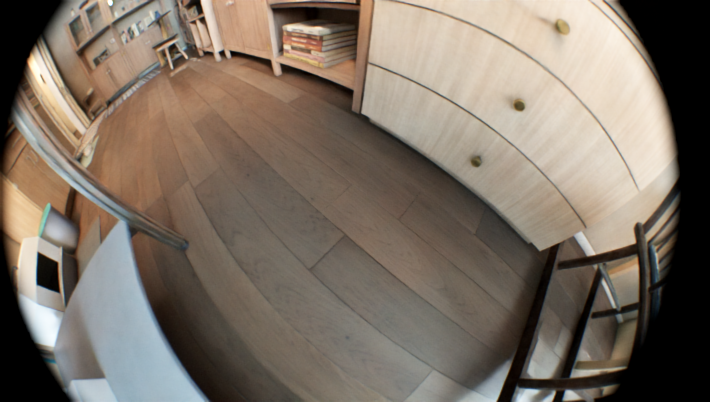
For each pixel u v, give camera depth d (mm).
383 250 466
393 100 498
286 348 335
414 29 302
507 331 322
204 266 418
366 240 479
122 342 112
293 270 434
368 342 350
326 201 533
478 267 434
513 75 221
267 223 493
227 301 379
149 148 654
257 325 358
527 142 281
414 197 547
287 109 748
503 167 368
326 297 405
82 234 368
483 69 264
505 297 379
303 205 524
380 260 453
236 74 986
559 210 273
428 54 329
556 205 277
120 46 822
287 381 289
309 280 424
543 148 253
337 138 659
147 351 125
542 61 152
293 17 724
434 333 353
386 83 471
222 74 1012
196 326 330
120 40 769
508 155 339
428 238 482
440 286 415
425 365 309
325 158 611
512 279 405
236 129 687
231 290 395
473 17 196
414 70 385
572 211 237
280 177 569
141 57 1247
